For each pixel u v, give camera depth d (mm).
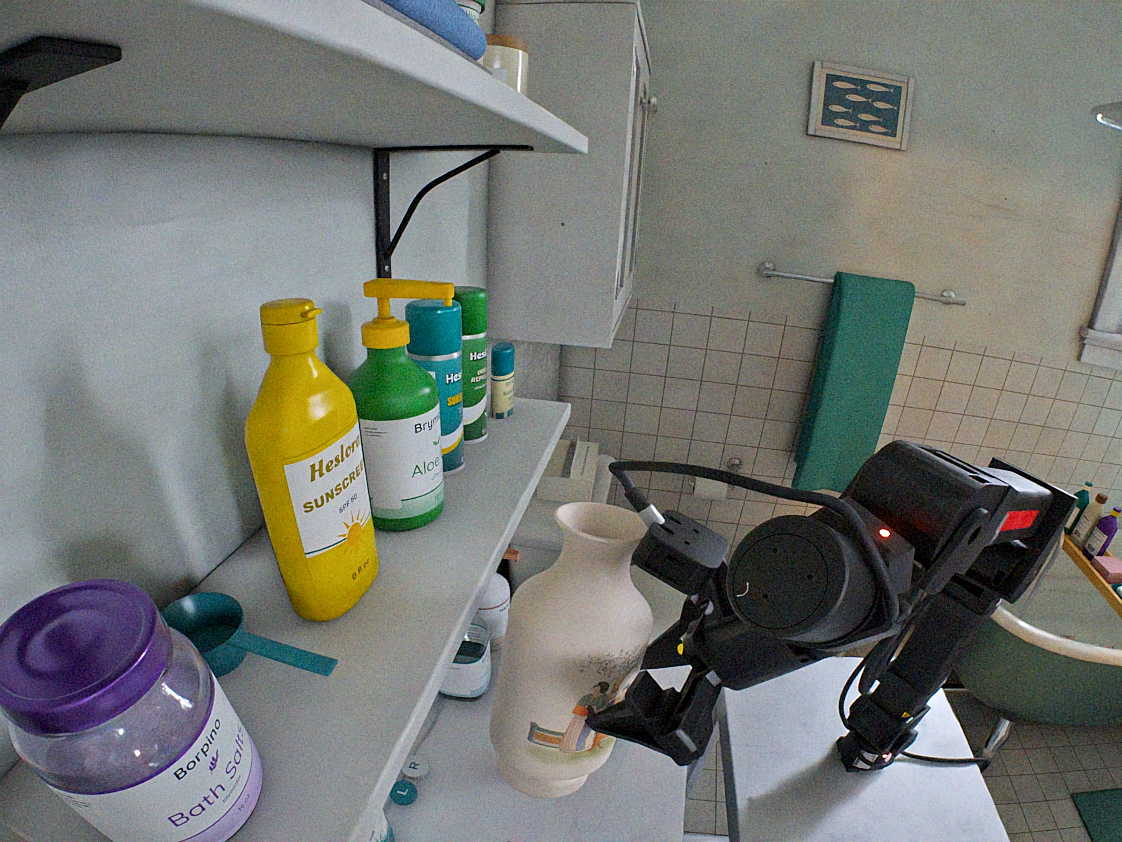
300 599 308
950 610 437
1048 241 1248
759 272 1480
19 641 142
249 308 364
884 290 1327
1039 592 1617
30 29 69
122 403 265
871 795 529
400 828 515
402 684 282
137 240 255
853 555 229
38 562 214
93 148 210
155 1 72
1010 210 1242
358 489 323
